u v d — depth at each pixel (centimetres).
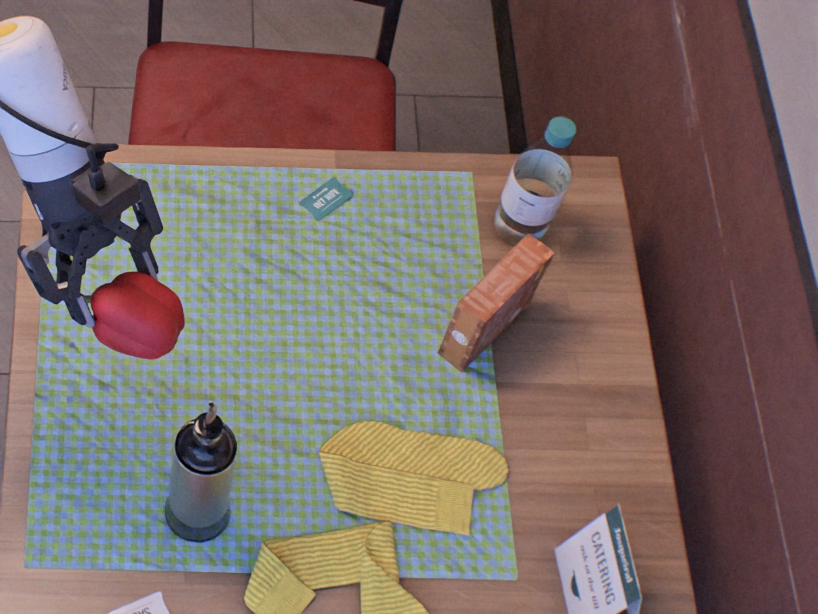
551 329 183.0
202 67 237.8
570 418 176.9
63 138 131.0
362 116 233.5
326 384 178.4
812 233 157.7
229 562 167.0
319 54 240.4
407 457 173.3
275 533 168.8
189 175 193.5
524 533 169.5
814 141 157.8
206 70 237.4
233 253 187.6
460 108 291.7
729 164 180.4
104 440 174.3
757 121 172.5
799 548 158.8
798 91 161.9
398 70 296.3
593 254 188.6
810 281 157.9
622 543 155.8
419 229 189.9
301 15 303.0
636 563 167.9
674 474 196.0
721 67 183.7
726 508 178.6
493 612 164.7
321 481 172.2
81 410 176.2
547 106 262.1
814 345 156.5
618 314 184.2
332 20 302.5
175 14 302.5
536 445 175.1
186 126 231.5
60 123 131.2
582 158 196.1
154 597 164.8
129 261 186.7
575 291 185.8
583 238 189.8
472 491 170.9
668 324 199.7
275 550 167.2
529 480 172.8
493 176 194.4
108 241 140.7
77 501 170.3
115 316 140.6
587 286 186.2
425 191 192.9
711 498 183.3
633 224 214.9
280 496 171.1
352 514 170.1
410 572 166.8
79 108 133.2
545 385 179.1
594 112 234.7
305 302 184.1
